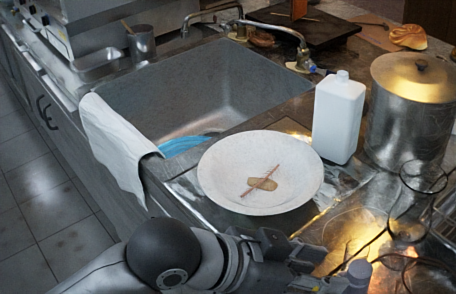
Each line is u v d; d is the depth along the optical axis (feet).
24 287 5.634
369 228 2.807
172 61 4.815
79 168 6.299
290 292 1.693
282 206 2.793
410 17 10.356
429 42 5.060
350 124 3.053
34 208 6.818
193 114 5.382
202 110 5.441
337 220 2.880
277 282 1.549
